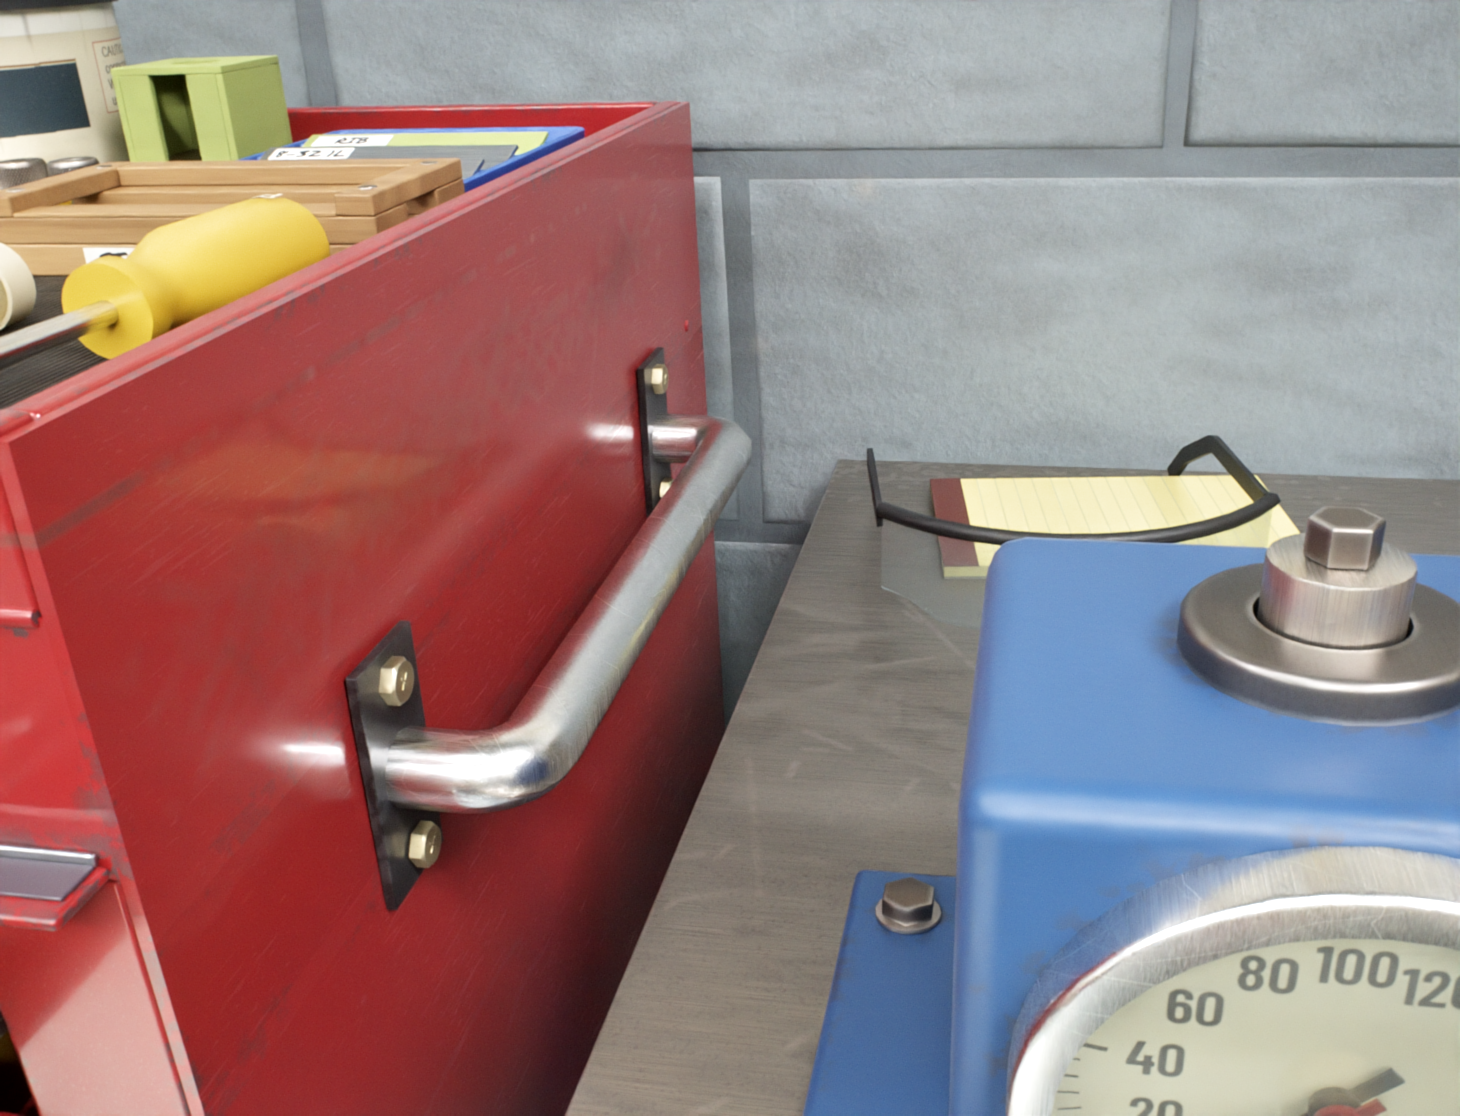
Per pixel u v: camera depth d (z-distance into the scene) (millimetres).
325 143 574
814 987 363
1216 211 645
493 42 669
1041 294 677
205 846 285
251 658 298
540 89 675
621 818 584
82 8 573
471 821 424
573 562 505
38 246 418
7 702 248
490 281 416
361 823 353
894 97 648
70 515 240
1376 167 626
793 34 644
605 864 564
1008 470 697
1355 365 665
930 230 673
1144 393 689
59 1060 290
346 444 335
